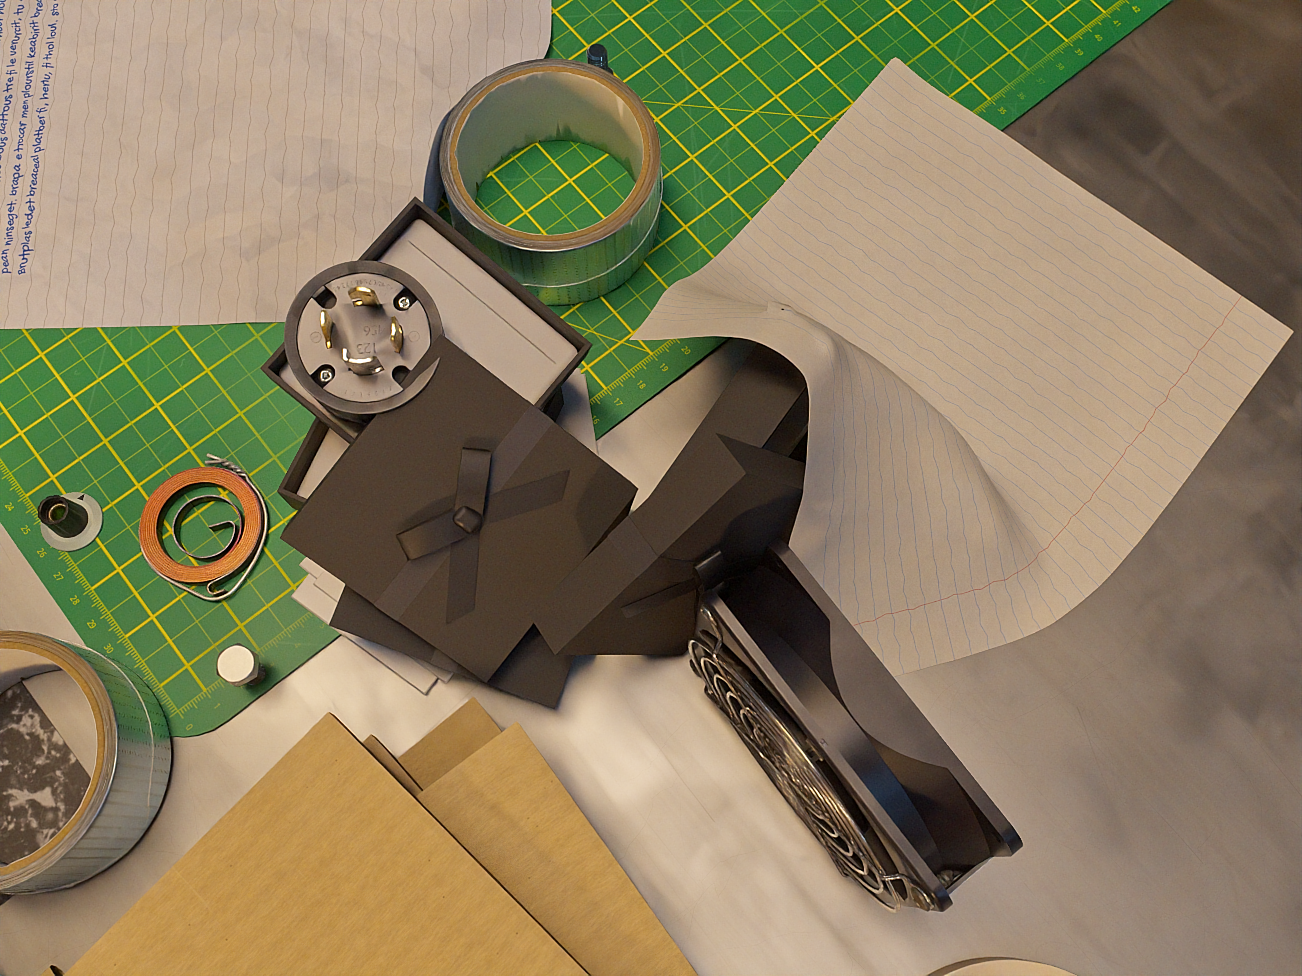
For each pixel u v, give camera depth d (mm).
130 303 544
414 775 454
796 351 407
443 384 435
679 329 420
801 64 585
